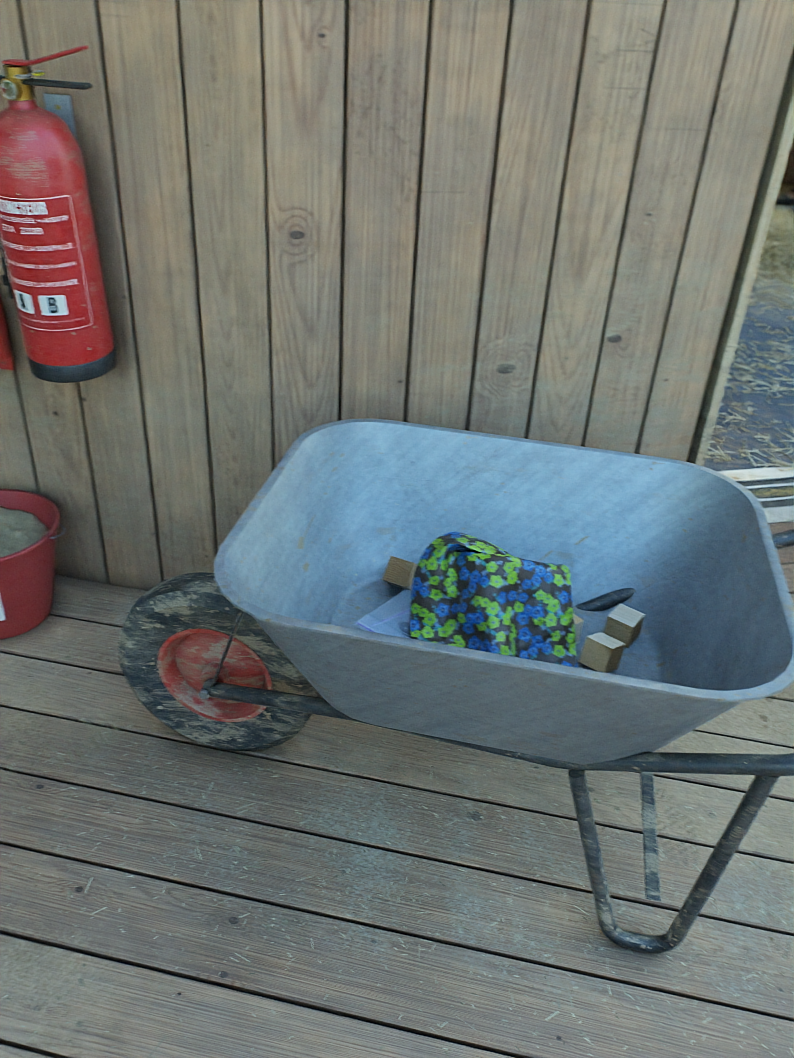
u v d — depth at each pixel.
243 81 1.438
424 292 1.690
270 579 1.309
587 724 1.142
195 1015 1.232
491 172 1.598
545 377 1.852
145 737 1.673
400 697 1.196
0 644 1.878
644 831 1.397
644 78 1.570
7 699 1.740
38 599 1.893
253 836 1.493
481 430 1.886
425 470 1.587
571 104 1.565
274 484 1.373
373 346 1.726
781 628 1.141
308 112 1.474
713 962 1.341
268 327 1.662
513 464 1.558
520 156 1.592
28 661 1.838
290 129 1.481
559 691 1.086
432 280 1.681
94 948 1.309
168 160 1.531
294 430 1.785
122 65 1.464
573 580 1.577
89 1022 1.217
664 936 1.330
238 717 1.592
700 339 1.890
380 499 1.602
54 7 1.439
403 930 1.362
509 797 1.594
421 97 1.502
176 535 1.967
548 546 1.574
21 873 1.410
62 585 2.069
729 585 1.343
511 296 1.736
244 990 1.275
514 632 1.390
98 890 1.391
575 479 1.544
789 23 1.575
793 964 1.345
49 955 1.296
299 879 1.427
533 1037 1.230
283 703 1.408
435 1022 1.241
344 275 1.638
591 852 1.290
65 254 1.504
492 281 1.709
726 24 1.552
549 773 1.648
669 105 1.604
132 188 1.570
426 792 1.594
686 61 1.570
